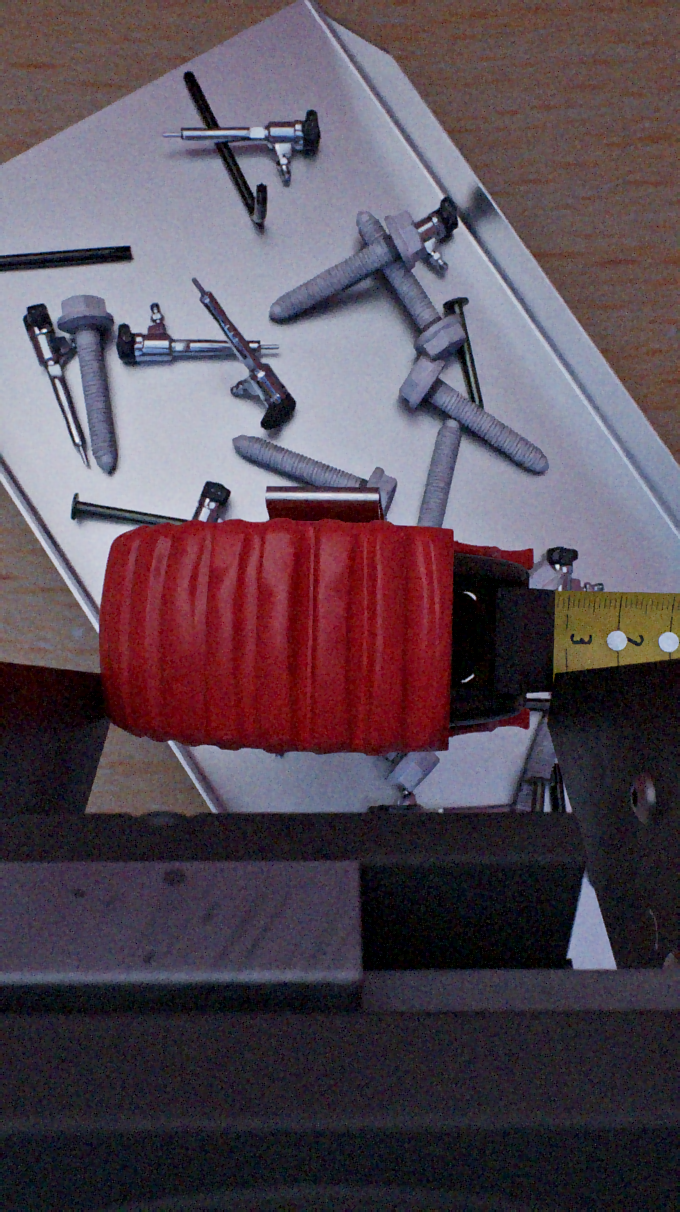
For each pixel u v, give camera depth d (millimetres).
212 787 303
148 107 330
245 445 310
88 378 307
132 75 333
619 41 346
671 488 312
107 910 56
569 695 159
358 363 323
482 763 309
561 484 322
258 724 139
